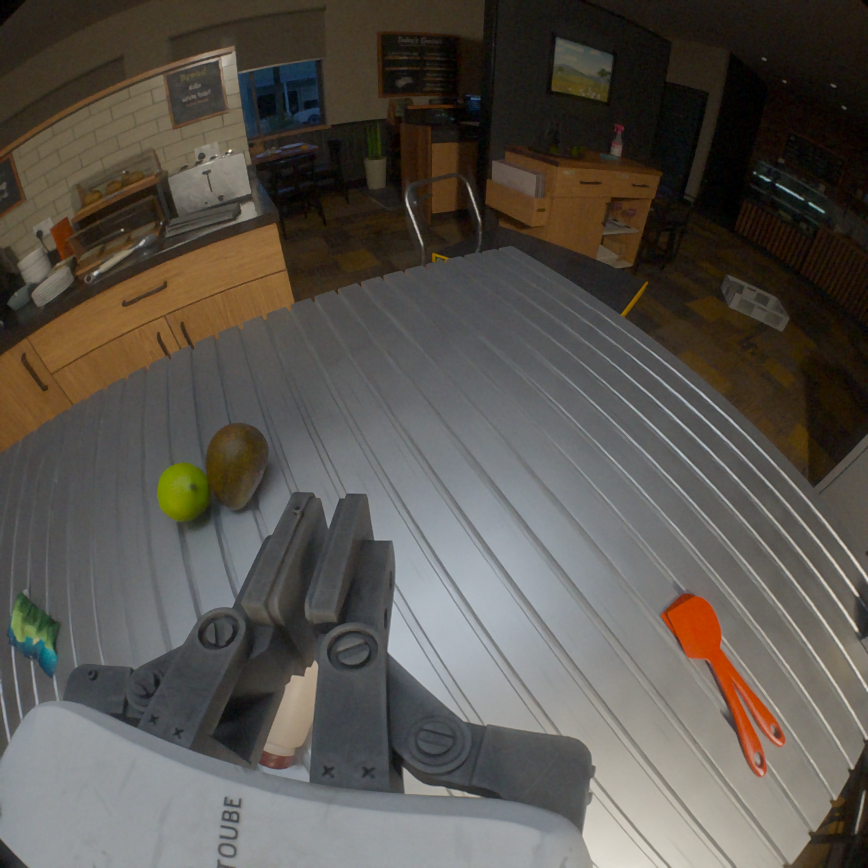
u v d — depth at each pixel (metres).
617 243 2.489
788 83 2.464
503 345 0.584
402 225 3.142
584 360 0.568
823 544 0.348
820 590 0.307
